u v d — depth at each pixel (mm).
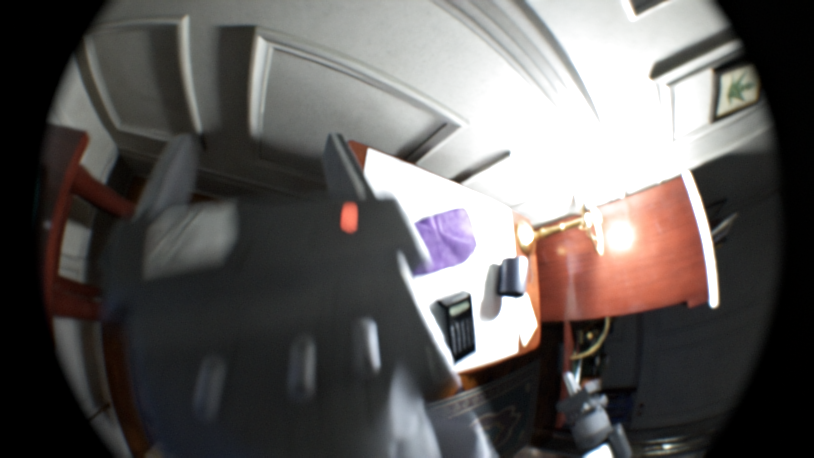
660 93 223
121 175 398
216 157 545
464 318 459
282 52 280
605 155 446
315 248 52
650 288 443
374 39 281
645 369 1196
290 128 472
